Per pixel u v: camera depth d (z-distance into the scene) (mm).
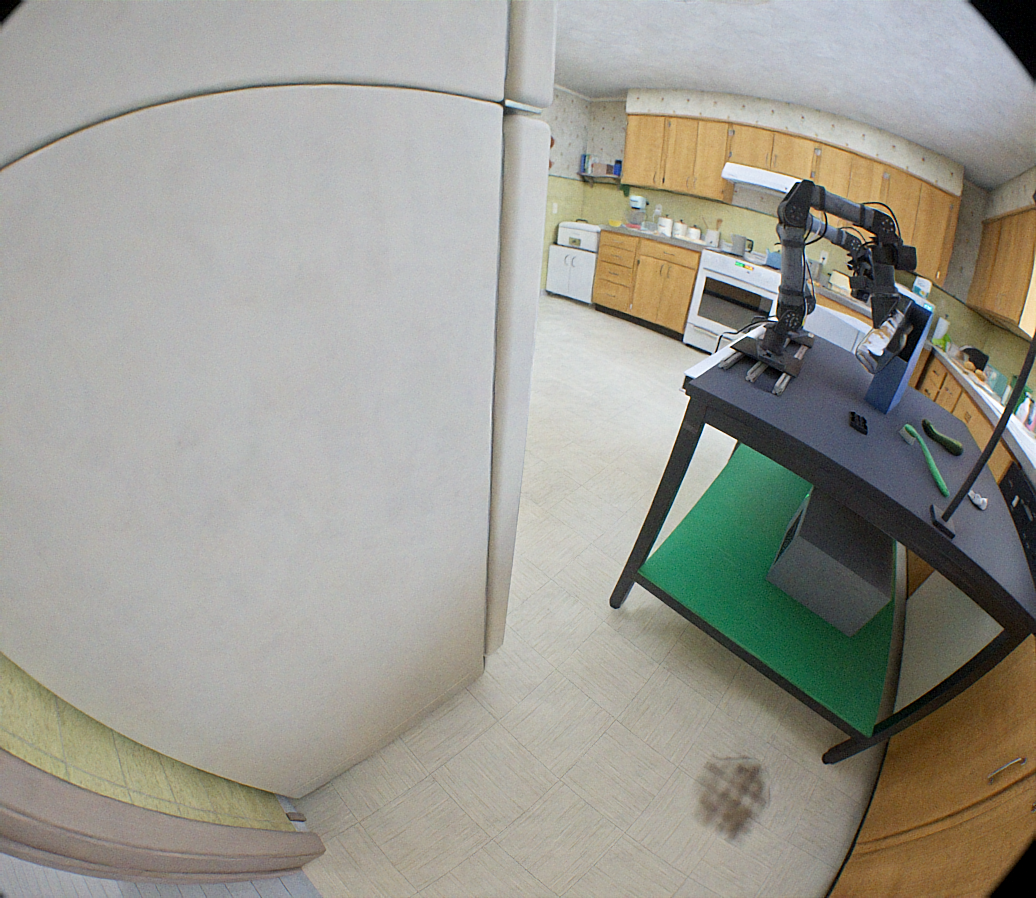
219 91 126
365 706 611
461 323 363
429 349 353
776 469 1399
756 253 2675
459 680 870
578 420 2055
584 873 545
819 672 703
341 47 150
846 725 579
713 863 507
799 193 555
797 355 882
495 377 454
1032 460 373
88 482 177
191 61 96
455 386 400
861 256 784
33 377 121
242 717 392
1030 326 534
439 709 900
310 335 265
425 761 782
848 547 796
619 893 490
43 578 157
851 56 607
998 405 773
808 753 688
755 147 2009
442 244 302
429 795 710
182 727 317
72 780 128
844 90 970
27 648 144
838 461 510
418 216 273
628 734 840
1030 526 318
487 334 394
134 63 70
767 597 915
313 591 392
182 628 281
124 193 120
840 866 350
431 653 679
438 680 777
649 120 2509
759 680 918
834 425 612
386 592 488
